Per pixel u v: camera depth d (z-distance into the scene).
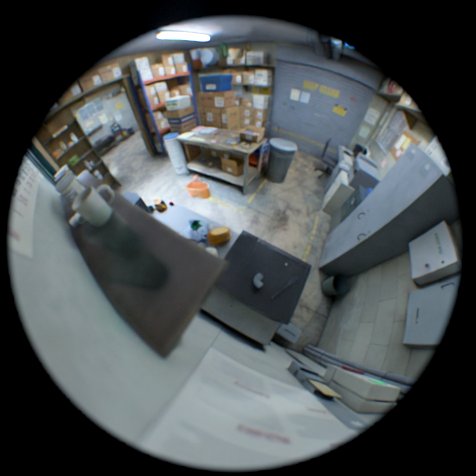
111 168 3.265
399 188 0.634
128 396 0.071
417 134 0.564
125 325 0.194
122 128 4.217
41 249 0.118
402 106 0.507
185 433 0.061
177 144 2.147
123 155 3.610
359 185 1.457
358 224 1.189
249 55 1.538
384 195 0.831
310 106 2.213
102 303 0.191
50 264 0.124
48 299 0.081
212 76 1.309
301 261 0.728
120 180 2.871
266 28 0.675
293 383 0.330
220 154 2.686
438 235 0.363
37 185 0.207
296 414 0.148
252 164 2.602
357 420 0.109
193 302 0.225
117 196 0.352
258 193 2.480
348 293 1.381
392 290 0.747
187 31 0.690
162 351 0.183
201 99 1.726
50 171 0.632
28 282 0.061
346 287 1.435
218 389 0.172
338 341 1.076
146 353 0.165
